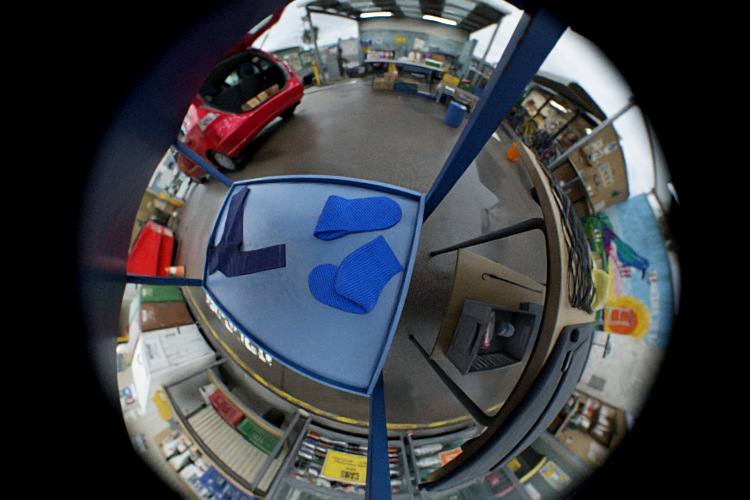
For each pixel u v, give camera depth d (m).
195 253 0.803
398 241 0.272
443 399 0.602
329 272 0.258
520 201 0.860
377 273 0.258
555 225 0.051
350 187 0.292
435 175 0.863
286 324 0.247
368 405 0.613
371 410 0.150
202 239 0.830
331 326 0.248
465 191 0.846
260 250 0.270
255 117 0.490
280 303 0.254
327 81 1.743
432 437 0.483
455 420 0.525
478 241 0.346
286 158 0.927
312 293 0.252
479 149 0.095
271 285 0.260
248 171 0.943
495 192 0.859
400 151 0.903
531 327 0.255
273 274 0.263
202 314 0.675
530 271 0.744
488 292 0.421
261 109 0.472
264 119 0.612
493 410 0.486
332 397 0.623
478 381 0.611
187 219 0.946
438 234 0.792
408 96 1.212
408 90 1.198
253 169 0.940
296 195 0.293
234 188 0.316
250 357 0.648
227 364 0.597
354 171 0.866
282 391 0.606
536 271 0.742
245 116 0.390
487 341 0.321
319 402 0.608
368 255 0.263
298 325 0.247
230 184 0.292
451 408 0.572
